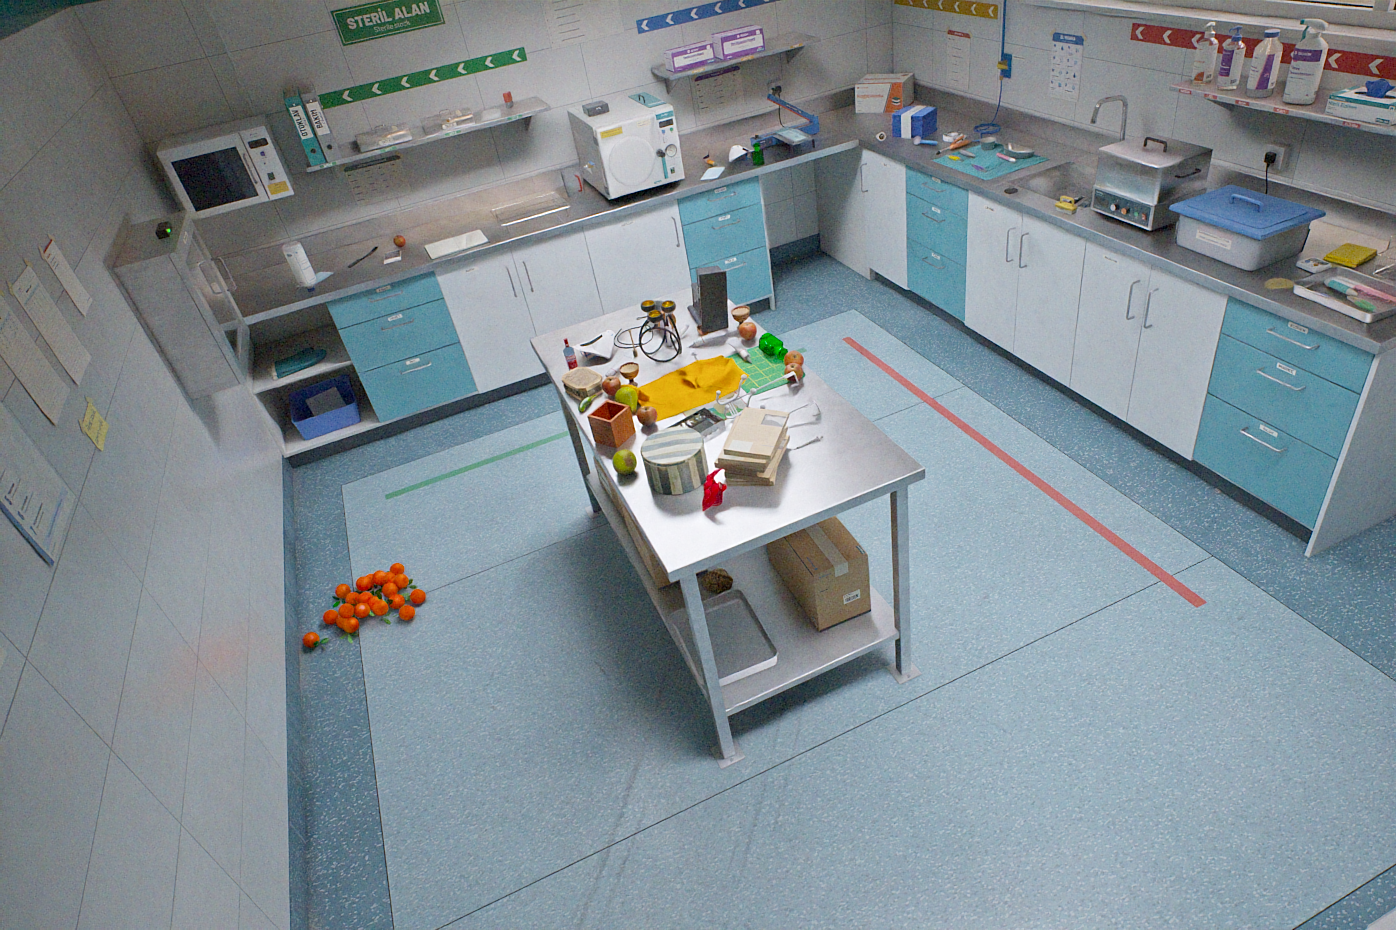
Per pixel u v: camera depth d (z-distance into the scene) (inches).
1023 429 158.67
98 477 91.63
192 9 156.70
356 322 171.90
